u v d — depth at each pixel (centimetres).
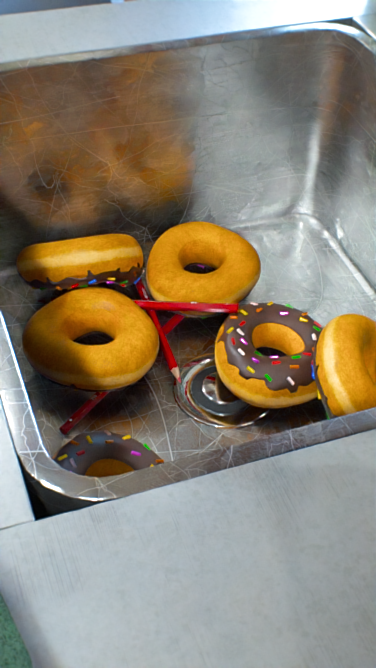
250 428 66.4
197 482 39.5
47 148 71.1
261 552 37.1
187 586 35.9
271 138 78.2
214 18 72.9
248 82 73.5
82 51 67.9
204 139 75.8
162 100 71.8
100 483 39.3
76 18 71.8
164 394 68.4
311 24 72.9
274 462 40.5
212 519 38.2
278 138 78.5
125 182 76.0
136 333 66.6
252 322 69.1
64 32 70.0
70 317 68.8
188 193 79.2
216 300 71.6
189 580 36.1
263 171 80.5
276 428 66.5
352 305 76.7
